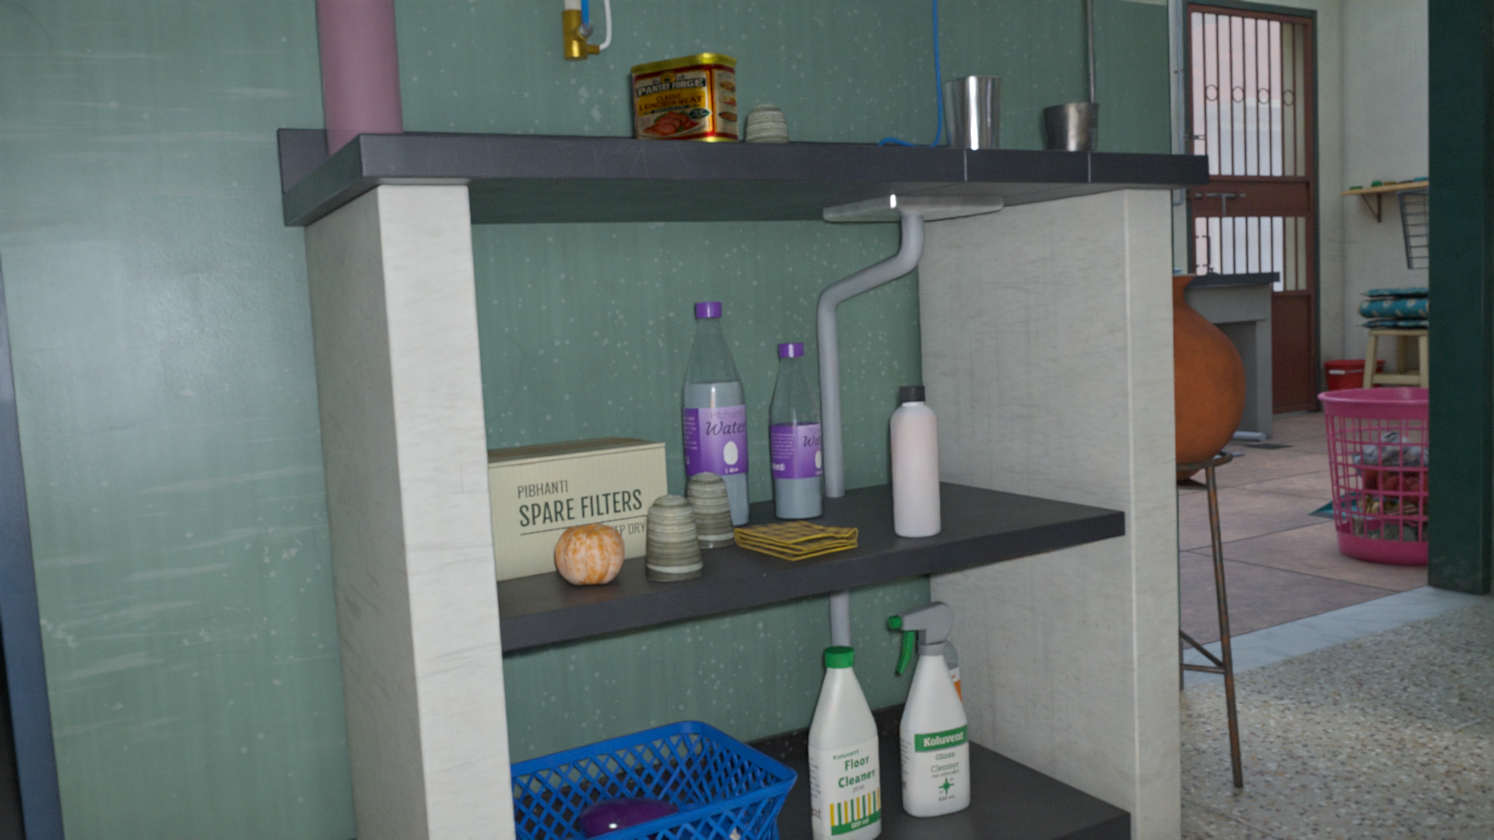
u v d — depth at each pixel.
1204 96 5.699
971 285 1.610
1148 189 1.376
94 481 1.233
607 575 1.145
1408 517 2.803
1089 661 1.476
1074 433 1.464
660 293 1.531
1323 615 2.446
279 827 1.341
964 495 1.570
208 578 1.291
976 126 1.550
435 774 1.009
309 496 1.337
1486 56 2.428
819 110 1.630
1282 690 2.009
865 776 1.382
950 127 1.572
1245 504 3.730
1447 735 1.771
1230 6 5.731
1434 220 2.545
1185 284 1.670
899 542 1.285
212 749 1.303
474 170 0.956
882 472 1.716
